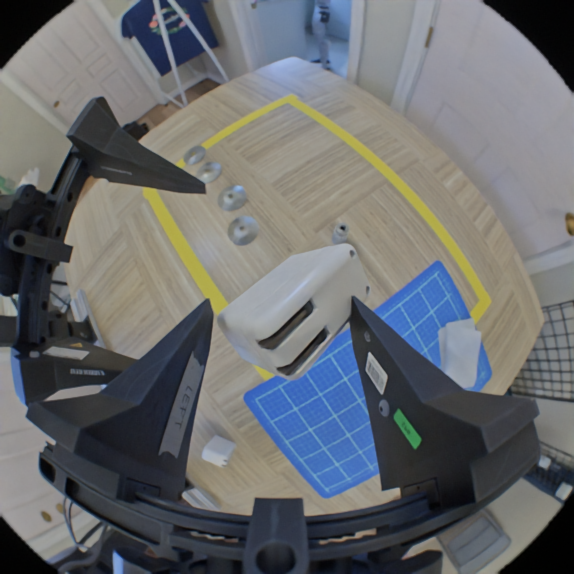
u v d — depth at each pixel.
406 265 0.383
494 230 0.363
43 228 0.073
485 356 0.334
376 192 0.406
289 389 0.377
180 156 0.472
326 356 0.378
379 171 0.410
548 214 0.308
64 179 0.074
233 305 0.104
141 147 0.079
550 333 0.463
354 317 0.092
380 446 0.067
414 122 0.634
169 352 0.067
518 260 0.345
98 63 0.688
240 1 0.445
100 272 0.459
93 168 0.090
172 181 0.091
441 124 0.530
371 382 0.076
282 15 0.758
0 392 0.403
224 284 0.416
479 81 0.237
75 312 0.439
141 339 0.423
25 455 0.337
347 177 0.416
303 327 0.081
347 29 1.304
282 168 0.433
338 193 0.414
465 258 0.368
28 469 0.290
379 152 0.416
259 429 0.376
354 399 0.362
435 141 0.622
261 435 0.374
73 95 0.789
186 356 0.075
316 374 0.376
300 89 0.466
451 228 0.379
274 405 0.377
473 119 0.385
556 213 0.267
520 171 0.343
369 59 0.505
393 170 0.408
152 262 0.441
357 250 0.397
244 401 0.383
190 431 0.075
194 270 0.426
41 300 0.074
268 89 0.477
